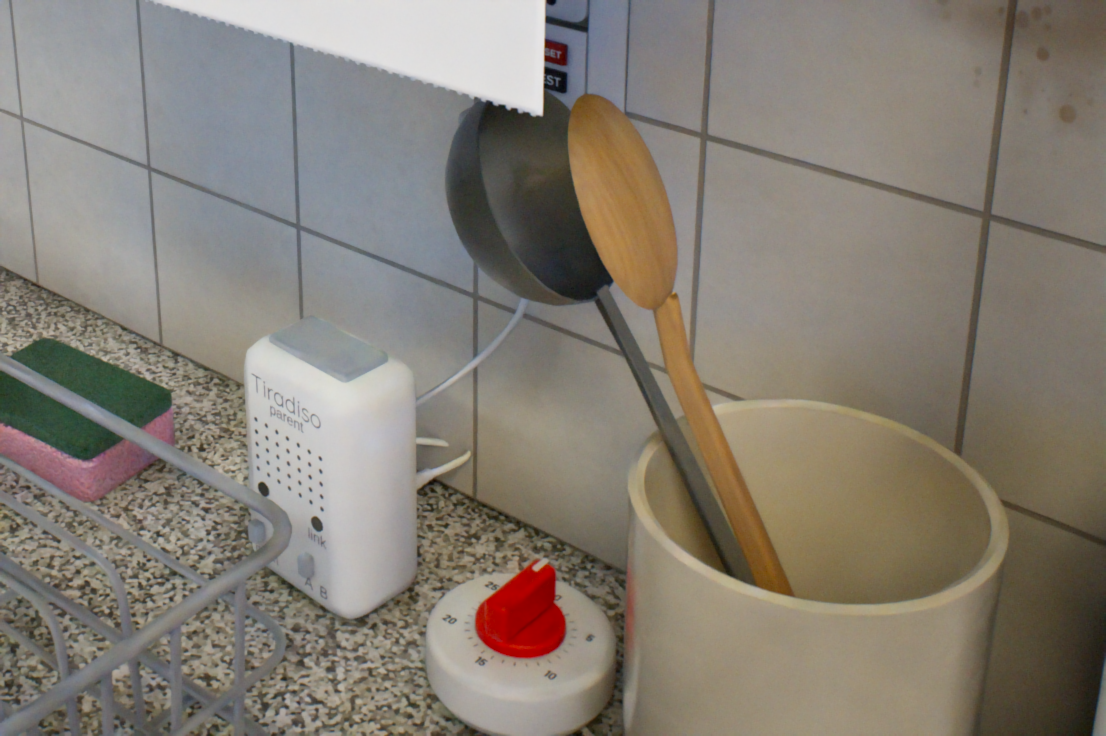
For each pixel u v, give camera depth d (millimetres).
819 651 511
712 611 526
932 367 621
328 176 821
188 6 419
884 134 608
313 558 731
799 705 521
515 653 673
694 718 545
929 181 601
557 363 751
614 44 680
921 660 513
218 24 846
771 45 630
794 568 629
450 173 583
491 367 780
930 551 589
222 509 817
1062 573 608
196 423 886
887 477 598
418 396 820
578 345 739
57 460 829
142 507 821
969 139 586
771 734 528
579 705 662
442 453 820
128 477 840
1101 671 608
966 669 526
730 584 519
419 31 367
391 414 707
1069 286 576
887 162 611
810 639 511
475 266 769
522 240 621
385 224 803
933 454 579
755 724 530
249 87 843
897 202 612
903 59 595
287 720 685
